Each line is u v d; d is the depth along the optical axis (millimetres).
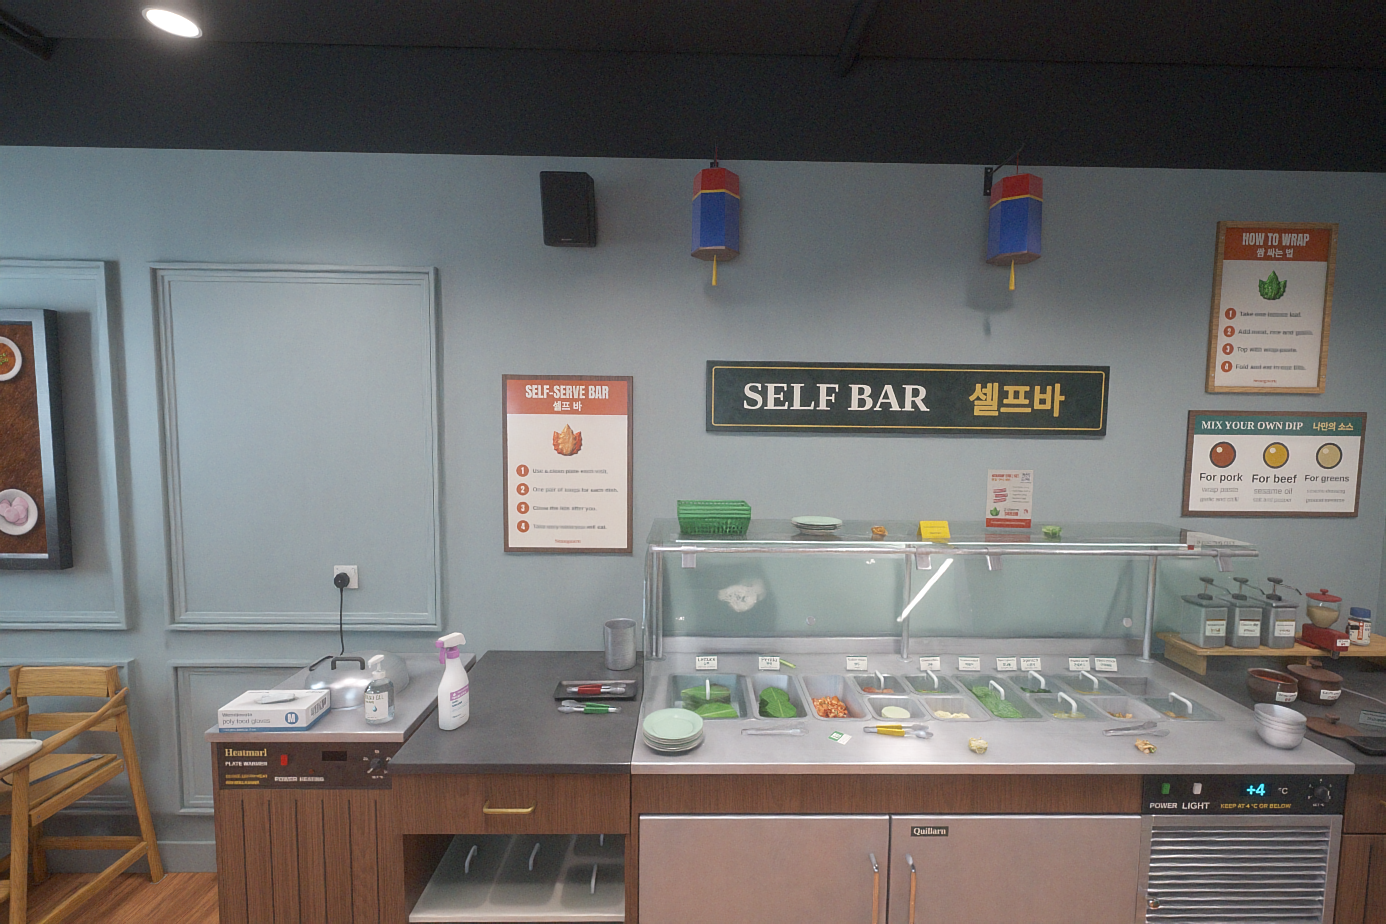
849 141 2152
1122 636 2303
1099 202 2184
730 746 1610
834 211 2169
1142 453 2253
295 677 2004
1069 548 2274
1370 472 2274
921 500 2251
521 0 1841
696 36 2004
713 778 1548
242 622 2234
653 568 2251
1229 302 2211
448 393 2191
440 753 1560
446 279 2161
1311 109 2173
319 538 2220
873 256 2183
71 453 2182
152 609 2228
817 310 2193
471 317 2173
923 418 2206
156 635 2235
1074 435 2244
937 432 2211
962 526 2261
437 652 2259
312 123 2115
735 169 2152
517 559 2239
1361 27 1921
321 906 1716
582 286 2172
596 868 1731
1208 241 2201
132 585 2220
